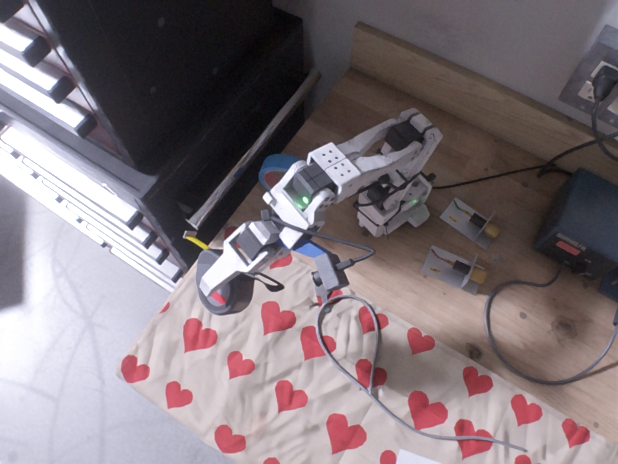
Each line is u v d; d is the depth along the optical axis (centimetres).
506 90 75.1
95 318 158.9
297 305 68.8
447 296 70.2
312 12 86.7
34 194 136.9
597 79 57.7
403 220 74.0
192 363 65.6
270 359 65.7
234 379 64.4
